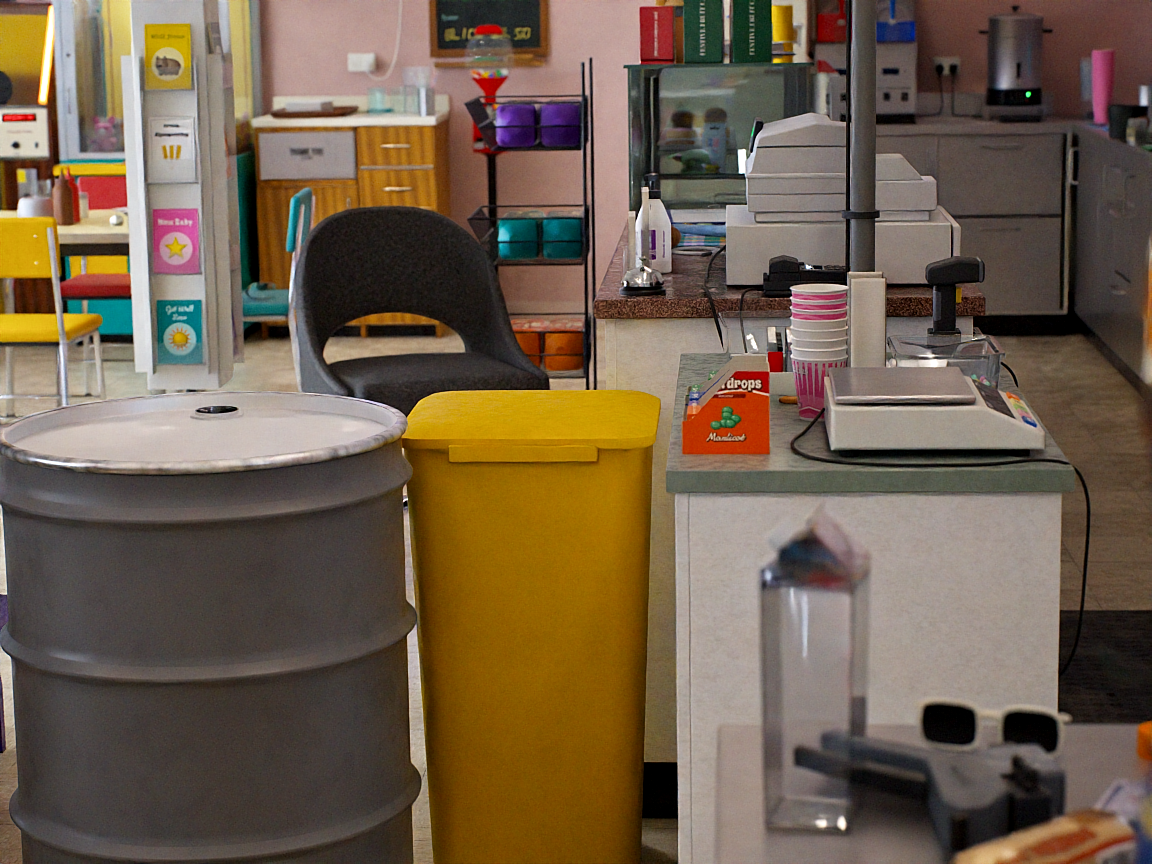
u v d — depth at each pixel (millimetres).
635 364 4462
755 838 1981
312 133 10674
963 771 2012
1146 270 8652
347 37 11112
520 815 4142
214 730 3605
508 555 4047
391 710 3804
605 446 3987
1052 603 3260
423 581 4075
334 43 11120
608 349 4460
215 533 3554
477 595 4064
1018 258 10478
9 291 8864
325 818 3698
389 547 3769
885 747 2097
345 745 3708
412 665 5669
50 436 3894
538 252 7089
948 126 10378
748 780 2124
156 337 6899
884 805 2055
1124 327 9142
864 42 4202
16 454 3632
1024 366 9788
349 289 6826
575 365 7127
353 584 3686
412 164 10668
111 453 3745
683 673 3307
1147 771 2131
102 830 3658
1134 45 10909
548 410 4145
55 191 8312
